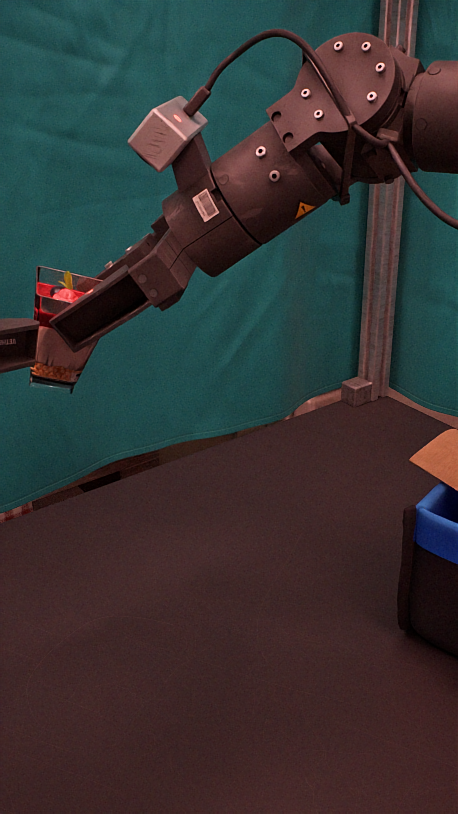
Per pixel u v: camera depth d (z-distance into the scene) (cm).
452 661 68.8
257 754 60.9
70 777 59.4
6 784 58.9
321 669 68.3
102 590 77.5
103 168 83.8
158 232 56.3
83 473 95.2
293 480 94.0
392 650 70.1
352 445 100.8
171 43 82.0
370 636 71.6
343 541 83.7
